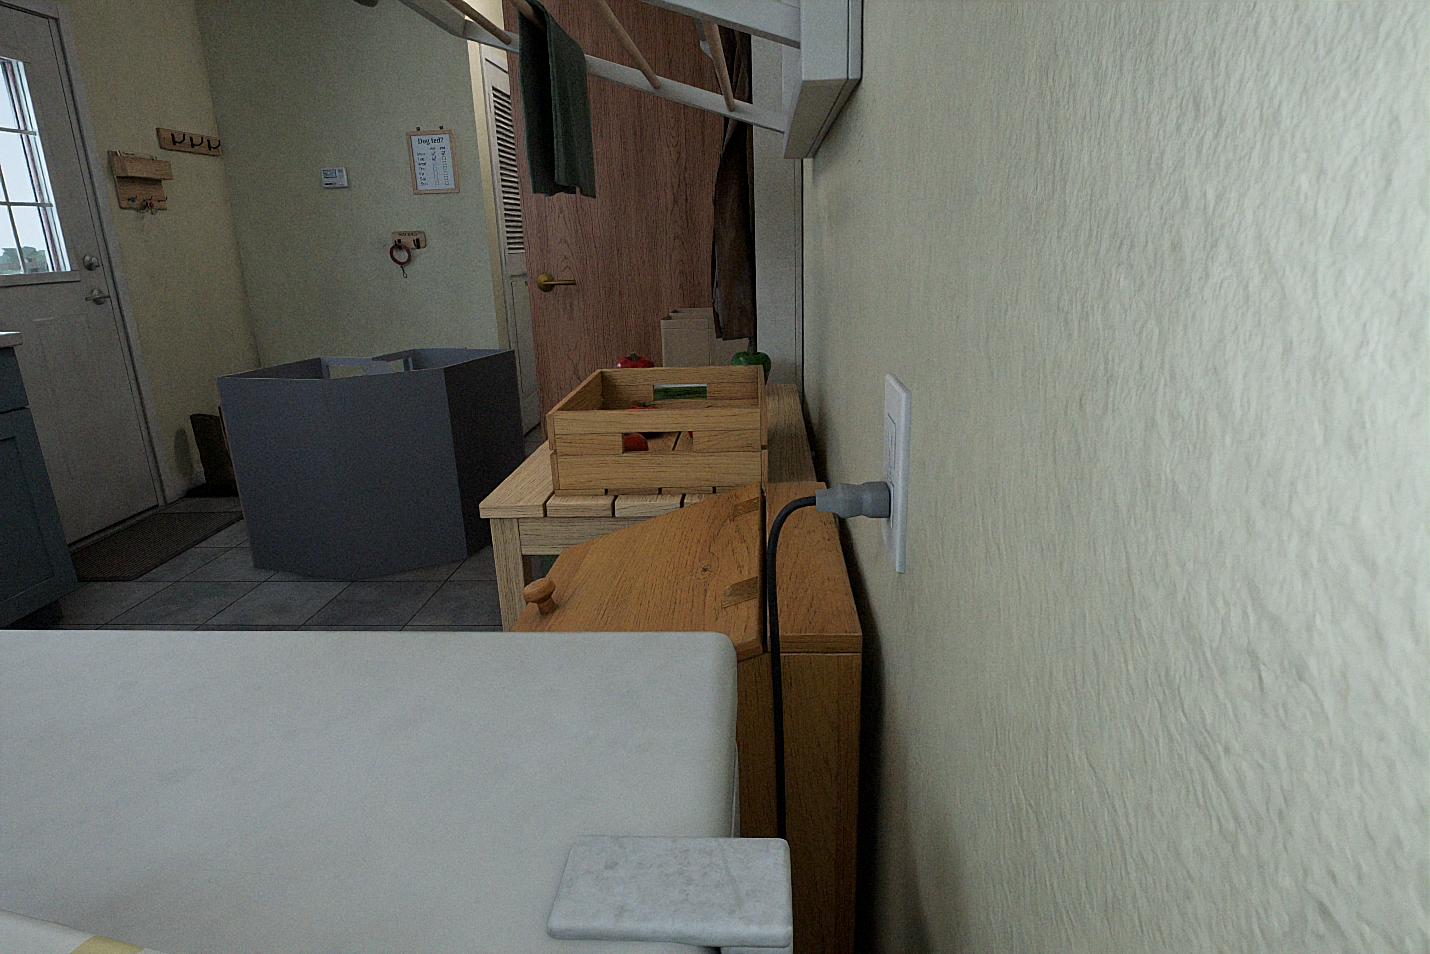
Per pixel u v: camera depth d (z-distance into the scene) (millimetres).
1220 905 148
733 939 279
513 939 284
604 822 341
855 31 653
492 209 4257
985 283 305
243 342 4301
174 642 513
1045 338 240
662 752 387
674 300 3006
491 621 2446
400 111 4025
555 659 477
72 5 3217
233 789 369
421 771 378
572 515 1025
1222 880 148
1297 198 124
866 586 696
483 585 2708
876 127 588
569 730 407
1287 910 129
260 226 4231
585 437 1024
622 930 282
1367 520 111
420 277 4257
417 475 2795
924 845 443
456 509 2886
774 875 301
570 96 1086
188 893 308
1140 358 179
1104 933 201
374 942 284
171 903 304
